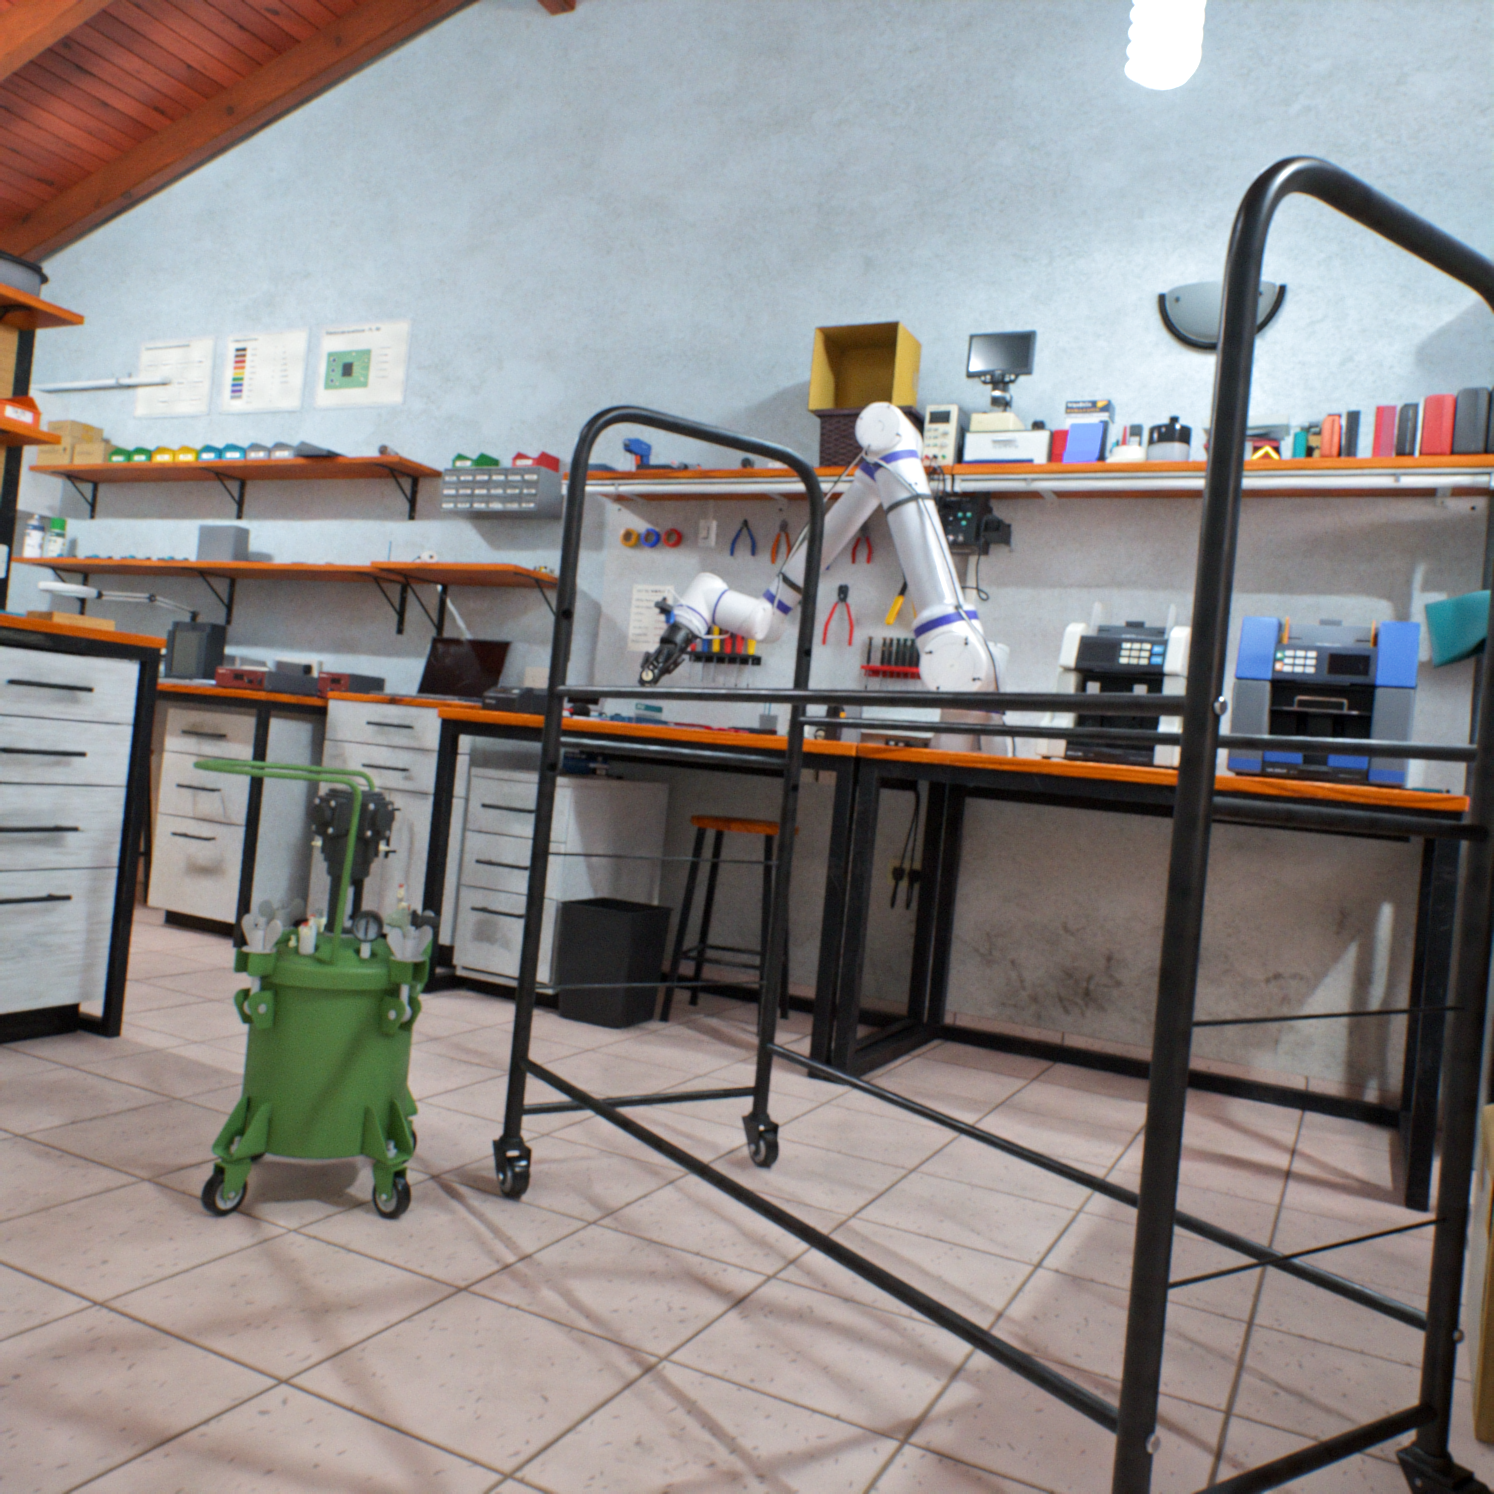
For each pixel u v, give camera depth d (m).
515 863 3.385
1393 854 3.071
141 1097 2.288
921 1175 2.277
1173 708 1.036
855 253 3.799
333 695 3.997
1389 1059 3.049
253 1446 1.235
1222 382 1.019
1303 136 3.257
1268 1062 3.167
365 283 4.672
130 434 5.201
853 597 3.715
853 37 3.844
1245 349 1.014
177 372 5.092
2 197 5.284
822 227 3.853
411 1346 1.465
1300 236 3.246
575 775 3.617
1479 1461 1.440
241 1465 1.202
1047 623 3.457
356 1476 1.202
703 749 3.075
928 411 3.375
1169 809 3.166
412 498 4.506
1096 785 2.655
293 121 4.887
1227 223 3.328
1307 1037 3.131
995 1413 1.441
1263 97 3.306
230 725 3.946
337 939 1.818
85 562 4.883
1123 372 3.425
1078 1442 1.395
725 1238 1.888
